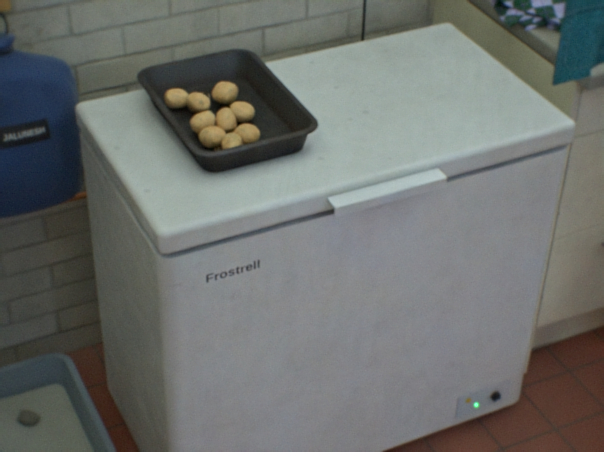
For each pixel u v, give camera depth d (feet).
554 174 8.020
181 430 7.804
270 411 8.098
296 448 8.462
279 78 8.192
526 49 8.577
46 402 9.308
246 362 7.706
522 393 9.686
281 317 7.613
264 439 8.241
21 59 7.808
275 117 7.762
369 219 7.463
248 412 8.000
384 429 8.810
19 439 9.004
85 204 9.163
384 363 8.363
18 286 9.325
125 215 7.364
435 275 8.065
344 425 8.562
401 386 8.604
